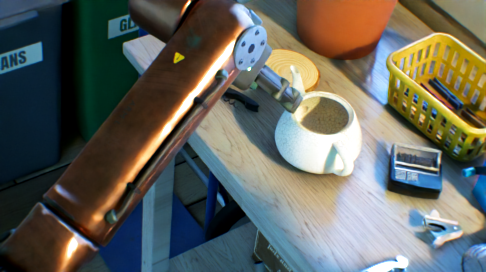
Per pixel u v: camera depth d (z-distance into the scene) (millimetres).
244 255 1926
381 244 1190
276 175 1263
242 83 955
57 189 779
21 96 2129
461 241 1208
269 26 1517
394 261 1170
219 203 2344
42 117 2224
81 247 759
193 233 2250
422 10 1585
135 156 780
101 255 2172
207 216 2146
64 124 2502
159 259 1807
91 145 793
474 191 1266
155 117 787
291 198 1234
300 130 1224
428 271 1164
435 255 1185
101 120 2369
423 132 1349
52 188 785
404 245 1192
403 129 1362
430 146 1340
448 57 1415
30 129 2228
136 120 790
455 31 1531
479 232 1223
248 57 827
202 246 1932
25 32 1997
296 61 1439
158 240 1758
